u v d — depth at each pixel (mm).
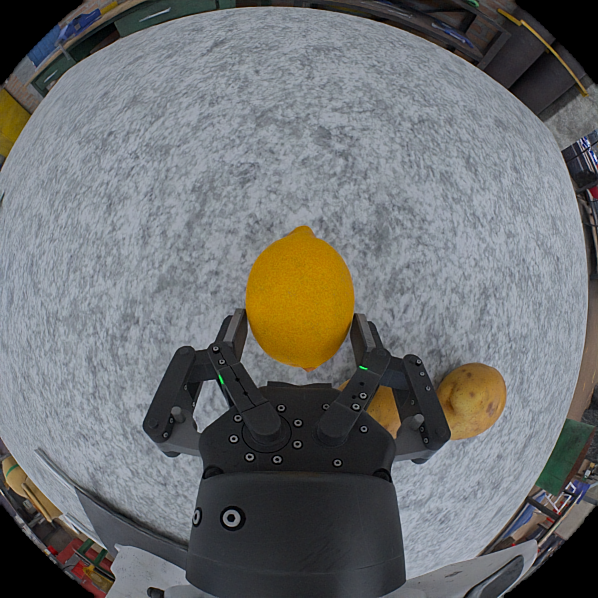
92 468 183
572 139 485
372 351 133
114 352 199
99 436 190
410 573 187
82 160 209
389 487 57
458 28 402
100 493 179
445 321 217
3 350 178
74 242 203
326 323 144
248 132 220
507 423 214
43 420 180
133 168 212
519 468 211
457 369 183
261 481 52
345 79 232
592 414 847
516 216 233
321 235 216
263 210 215
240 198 215
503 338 220
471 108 245
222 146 218
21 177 199
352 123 227
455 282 220
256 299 150
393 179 224
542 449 215
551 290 231
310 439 88
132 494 185
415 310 216
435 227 223
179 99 220
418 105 235
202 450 80
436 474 206
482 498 205
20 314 189
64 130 210
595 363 1062
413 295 217
